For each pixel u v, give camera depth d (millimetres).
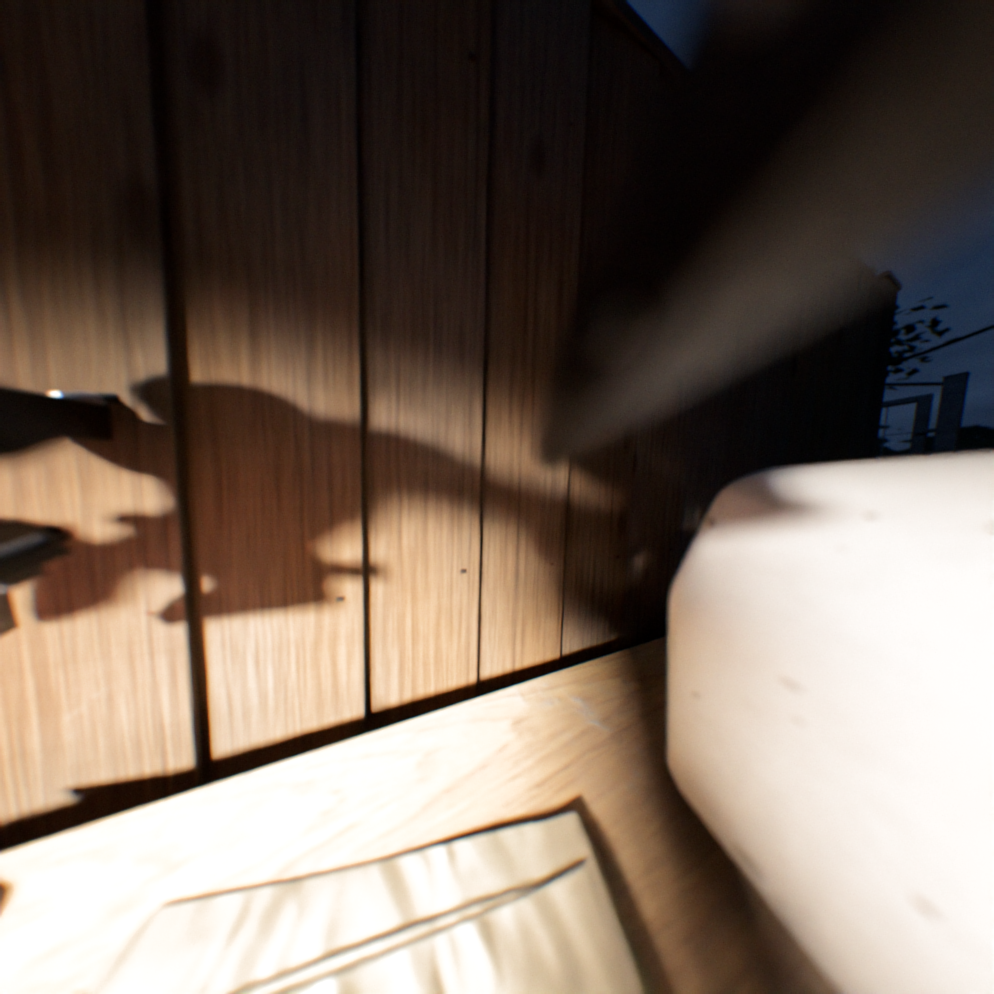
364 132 179
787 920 81
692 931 90
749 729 87
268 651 179
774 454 442
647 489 322
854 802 64
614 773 140
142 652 152
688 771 111
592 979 77
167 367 146
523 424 244
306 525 181
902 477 74
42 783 143
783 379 434
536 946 83
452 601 228
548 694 194
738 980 81
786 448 454
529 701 187
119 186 135
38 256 128
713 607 97
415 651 221
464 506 225
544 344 244
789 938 89
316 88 164
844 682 65
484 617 246
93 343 136
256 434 167
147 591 151
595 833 115
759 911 94
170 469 150
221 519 165
